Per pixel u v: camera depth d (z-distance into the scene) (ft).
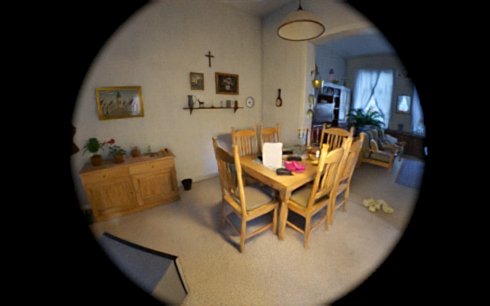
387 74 15.274
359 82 17.932
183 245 5.099
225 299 3.412
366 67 16.801
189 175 9.533
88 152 6.175
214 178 10.309
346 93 17.609
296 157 6.412
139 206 6.722
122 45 6.078
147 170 6.659
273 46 9.882
